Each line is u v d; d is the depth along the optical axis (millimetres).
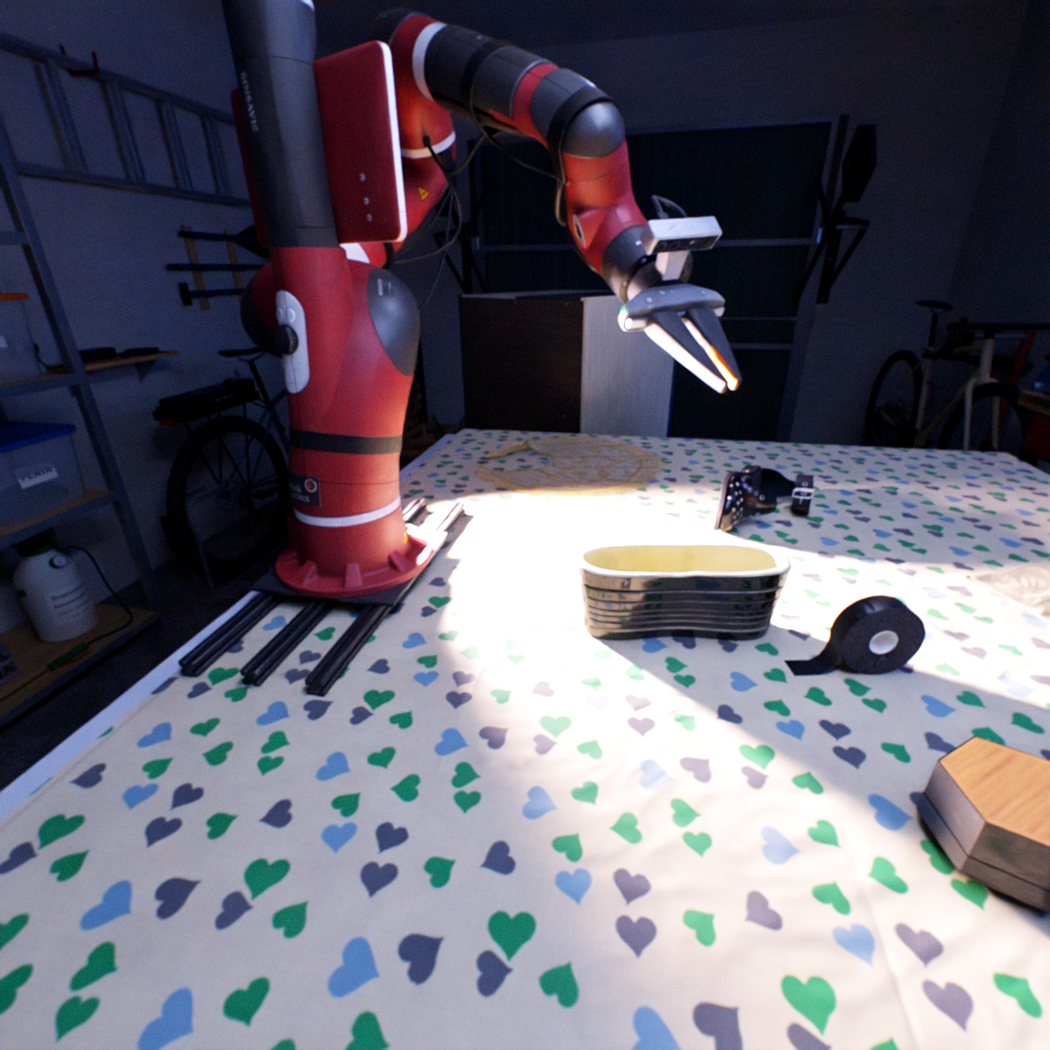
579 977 332
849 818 424
